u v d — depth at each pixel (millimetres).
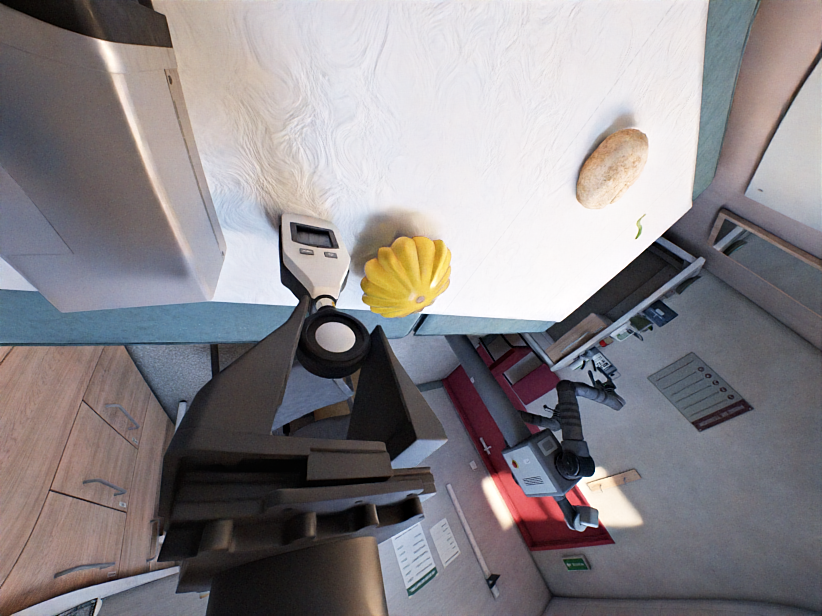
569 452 967
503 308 526
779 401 964
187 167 116
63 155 67
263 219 184
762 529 959
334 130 159
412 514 73
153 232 98
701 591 1107
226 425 51
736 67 251
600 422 1661
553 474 987
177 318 215
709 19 188
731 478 1083
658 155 328
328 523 61
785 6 212
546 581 1889
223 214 169
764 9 222
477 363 1436
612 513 1550
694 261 1023
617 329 1353
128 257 101
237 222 177
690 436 1251
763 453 993
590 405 1722
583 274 577
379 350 130
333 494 55
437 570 1631
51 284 91
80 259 91
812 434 866
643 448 1439
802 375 905
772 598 907
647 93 233
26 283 135
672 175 391
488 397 1326
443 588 1561
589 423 1722
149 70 76
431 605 1456
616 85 212
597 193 283
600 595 1540
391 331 403
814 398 870
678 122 288
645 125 270
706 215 738
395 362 121
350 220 218
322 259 160
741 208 562
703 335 1228
